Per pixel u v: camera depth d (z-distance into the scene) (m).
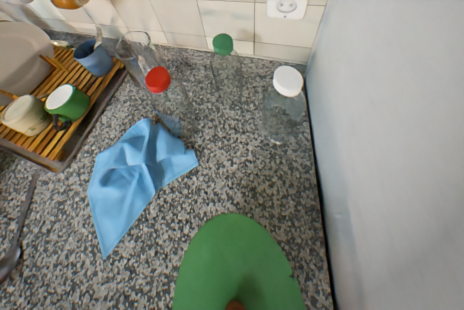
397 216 0.184
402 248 0.176
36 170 0.495
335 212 0.324
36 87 0.656
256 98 0.553
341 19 0.341
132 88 0.640
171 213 0.397
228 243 0.264
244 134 0.487
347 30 0.314
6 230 0.415
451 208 0.135
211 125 0.515
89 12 0.673
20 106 0.504
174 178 0.439
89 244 0.380
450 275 0.133
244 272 0.242
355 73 0.280
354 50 0.287
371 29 0.245
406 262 0.171
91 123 0.553
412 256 0.165
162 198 0.417
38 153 0.489
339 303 0.292
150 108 0.577
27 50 0.645
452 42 0.140
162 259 0.352
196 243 0.271
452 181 0.135
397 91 0.193
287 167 0.425
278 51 0.533
